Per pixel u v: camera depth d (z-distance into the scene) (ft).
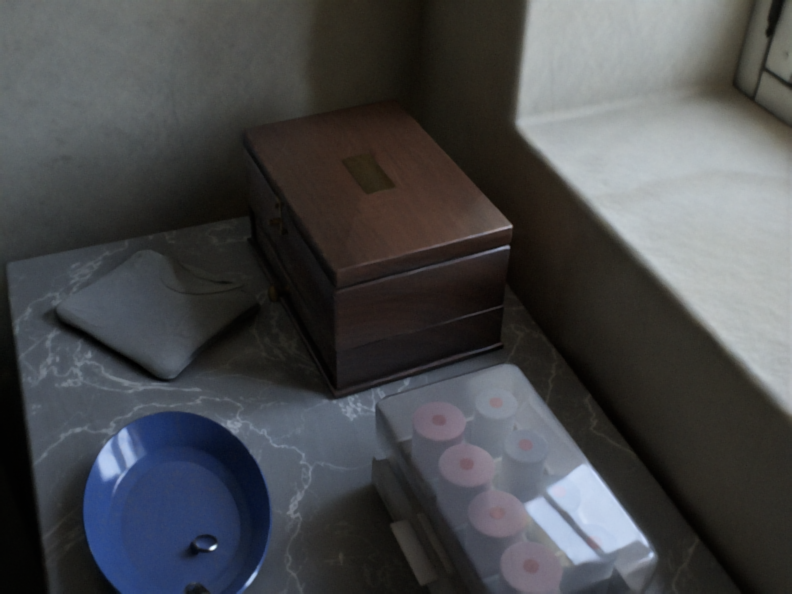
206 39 3.620
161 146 3.820
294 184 3.088
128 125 3.715
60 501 2.718
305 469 2.825
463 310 3.067
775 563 2.469
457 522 2.478
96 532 2.553
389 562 2.583
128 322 3.230
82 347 3.212
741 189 3.062
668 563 2.598
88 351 3.197
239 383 3.095
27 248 3.876
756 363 2.436
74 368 3.134
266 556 2.590
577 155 3.203
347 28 3.806
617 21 3.246
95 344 3.224
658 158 3.198
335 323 2.872
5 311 4.017
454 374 3.147
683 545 2.644
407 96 4.102
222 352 3.206
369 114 3.452
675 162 3.181
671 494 2.877
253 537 2.586
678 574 2.571
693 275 2.712
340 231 2.894
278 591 2.507
